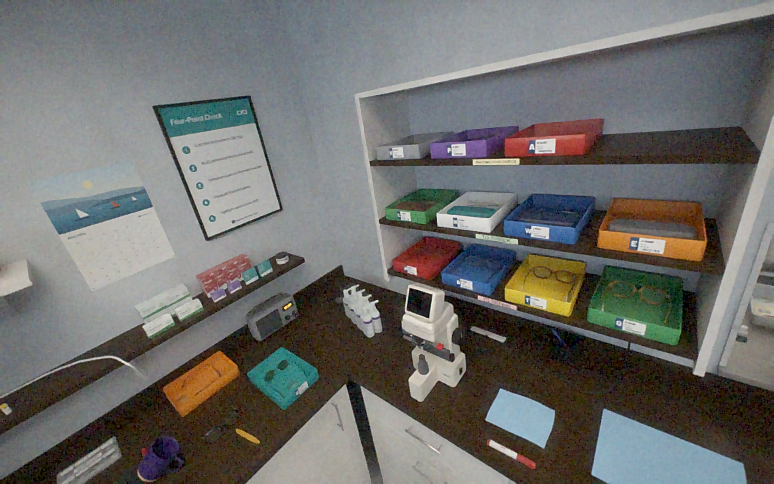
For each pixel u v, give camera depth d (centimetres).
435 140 112.0
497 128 110.5
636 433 94.2
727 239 68.9
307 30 153.0
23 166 100.8
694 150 64.5
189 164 135.3
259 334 160.2
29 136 100.8
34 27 98.4
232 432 117.7
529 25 95.6
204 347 152.4
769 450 85.3
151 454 102.0
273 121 162.5
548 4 90.8
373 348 145.9
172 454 108.5
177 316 128.6
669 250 71.6
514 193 115.7
